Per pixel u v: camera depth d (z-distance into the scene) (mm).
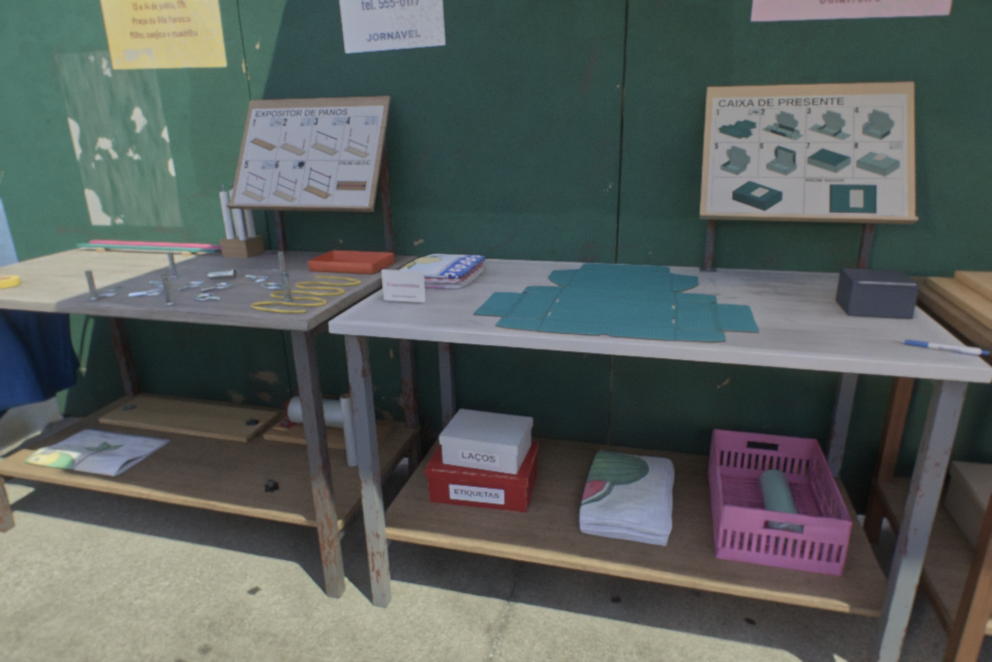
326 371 2152
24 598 1613
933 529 1494
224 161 1991
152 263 1868
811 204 1412
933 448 1091
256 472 1798
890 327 1203
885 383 1688
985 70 1411
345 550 1771
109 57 1977
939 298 1375
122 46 1952
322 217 1965
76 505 2001
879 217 1358
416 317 1321
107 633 1498
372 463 1425
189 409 2154
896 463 1750
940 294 1404
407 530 1534
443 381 1942
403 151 1827
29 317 1978
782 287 1483
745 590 1322
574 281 1561
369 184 1693
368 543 1504
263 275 1698
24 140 2168
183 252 1953
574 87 1650
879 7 1424
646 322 1251
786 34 1489
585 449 1883
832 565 1349
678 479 1721
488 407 2032
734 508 1366
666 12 1539
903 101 1409
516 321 1273
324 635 1482
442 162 1808
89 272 1475
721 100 1509
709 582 1344
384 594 1545
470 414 1708
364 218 1929
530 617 1523
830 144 1428
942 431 1078
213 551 1777
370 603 1577
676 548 1451
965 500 1480
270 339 2169
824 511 1509
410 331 1260
